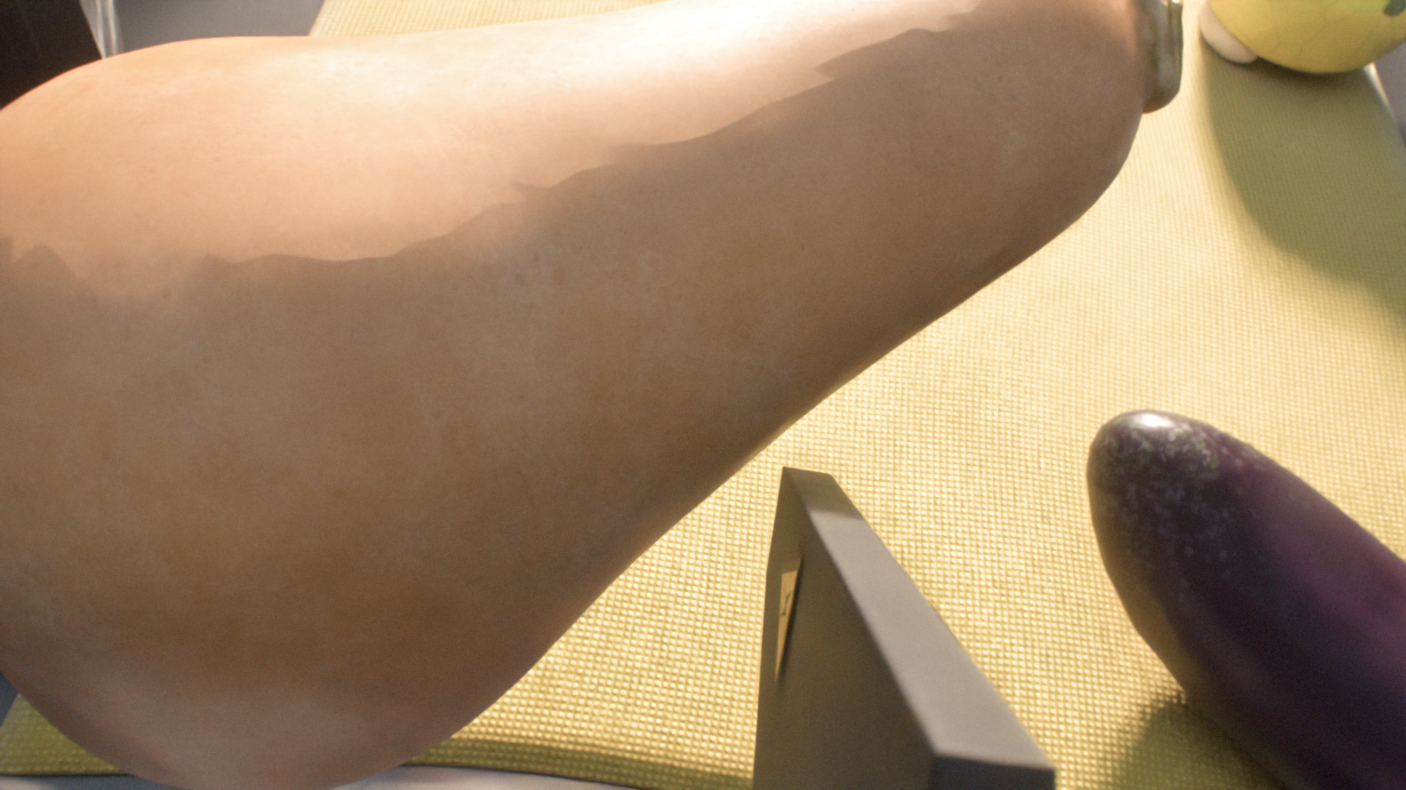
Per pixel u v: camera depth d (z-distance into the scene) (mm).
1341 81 367
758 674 251
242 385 89
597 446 101
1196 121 352
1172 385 302
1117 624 266
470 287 95
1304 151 350
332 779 110
